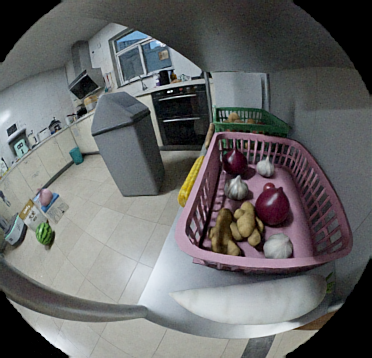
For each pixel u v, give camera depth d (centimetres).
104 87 180.8
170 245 21.6
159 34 10.9
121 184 101.3
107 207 102.8
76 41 88.4
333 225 11.6
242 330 6.6
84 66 136.1
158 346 19.7
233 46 16.1
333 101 9.3
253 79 55.5
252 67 35.2
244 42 12.9
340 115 8.5
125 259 63.7
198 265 17.7
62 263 56.2
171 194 104.2
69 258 61.0
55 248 66.4
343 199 9.8
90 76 141.4
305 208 18.7
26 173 114.6
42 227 66.2
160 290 14.9
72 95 206.3
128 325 29.5
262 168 29.3
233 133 33.3
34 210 74.5
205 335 7.5
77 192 130.9
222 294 9.9
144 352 15.2
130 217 90.9
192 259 18.8
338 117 9.4
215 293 10.4
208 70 50.7
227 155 31.6
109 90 183.4
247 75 55.3
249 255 16.5
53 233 80.0
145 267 59.2
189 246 11.6
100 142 78.3
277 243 13.6
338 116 9.3
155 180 99.8
